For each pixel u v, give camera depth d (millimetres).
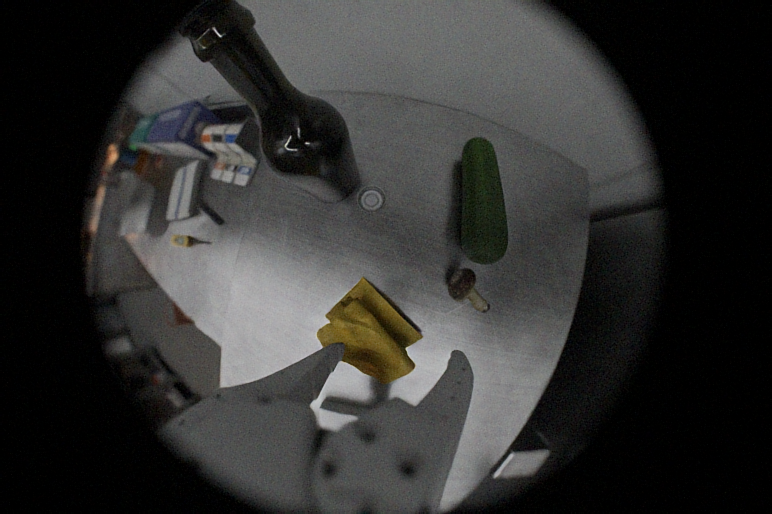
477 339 166
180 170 365
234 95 309
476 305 158
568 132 169
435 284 179
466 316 171
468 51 140
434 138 197
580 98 116
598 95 97
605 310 190
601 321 191
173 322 1381
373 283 187
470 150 155
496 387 155
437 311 176
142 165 696
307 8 121
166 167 416
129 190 392
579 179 167
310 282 195
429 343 172
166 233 373
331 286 191
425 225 187
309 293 193
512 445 161
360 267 190
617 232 198
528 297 163
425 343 173
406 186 194
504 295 168
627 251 171
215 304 319
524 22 81
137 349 1206
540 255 167
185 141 278
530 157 180
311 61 210
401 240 188
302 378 54
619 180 168
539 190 174
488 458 137
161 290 1458
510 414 145
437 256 182
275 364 189
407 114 205
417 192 192
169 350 1360
